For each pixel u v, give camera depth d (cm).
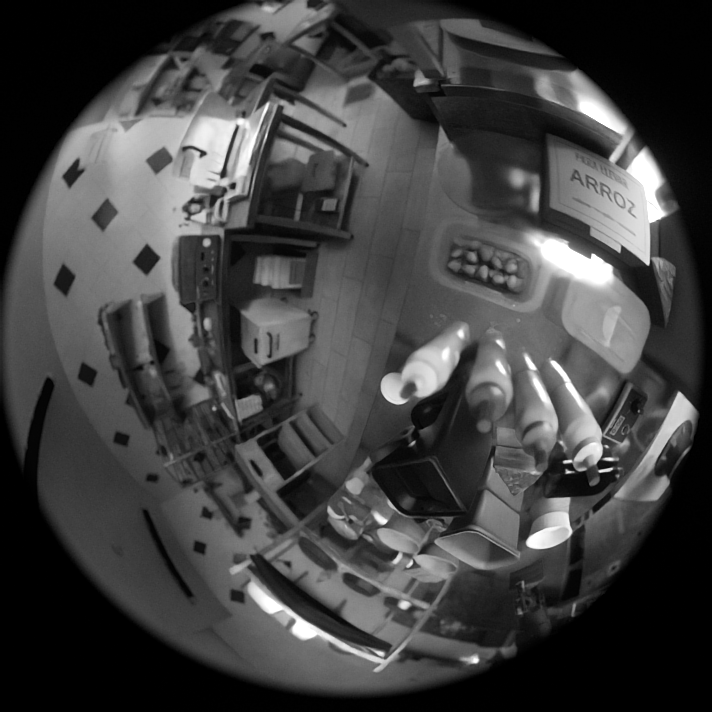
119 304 87.6
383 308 140.4
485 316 29.7
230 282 177.6
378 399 48.0
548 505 22.4
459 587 92.4
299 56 68.6
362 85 85.1
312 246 167.8
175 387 160.3
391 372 44.0
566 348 21.1
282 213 154.1
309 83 109.9
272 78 46.6
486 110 12.5
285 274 154.1
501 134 16.4
